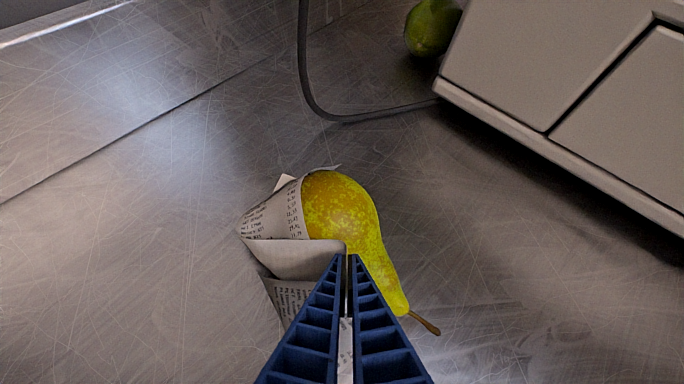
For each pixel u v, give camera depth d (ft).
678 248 0.750
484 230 0.736
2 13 0.586
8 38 0.535
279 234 0.569
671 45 0.529
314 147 0.834
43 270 0.613
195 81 0.862
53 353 0.540
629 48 0.872
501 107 0.805
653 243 0.752
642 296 0.678
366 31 1.151
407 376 0.257
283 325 0.552
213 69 0.884
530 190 0.811
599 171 0.743
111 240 0.656
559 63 0.657
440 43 0.962
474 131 0.912
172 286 0.615
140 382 0.528
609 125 0.663
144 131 0.819
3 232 0.647
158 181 0.741
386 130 0.887
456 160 0.847
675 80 0.552
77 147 0.726
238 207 0.720
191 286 0.618
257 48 0.960
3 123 0.593
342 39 1.112
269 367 0.232
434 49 0.980
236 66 0.940
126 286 0.609
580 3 0.576
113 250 0.645
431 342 0.596
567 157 0.770
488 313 0.633
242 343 0.571
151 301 0.597
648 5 0.520
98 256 0.636
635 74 0.583
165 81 0.794
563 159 0.778
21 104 0.597
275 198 0.598
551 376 0.580
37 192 0.702
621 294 0.677
